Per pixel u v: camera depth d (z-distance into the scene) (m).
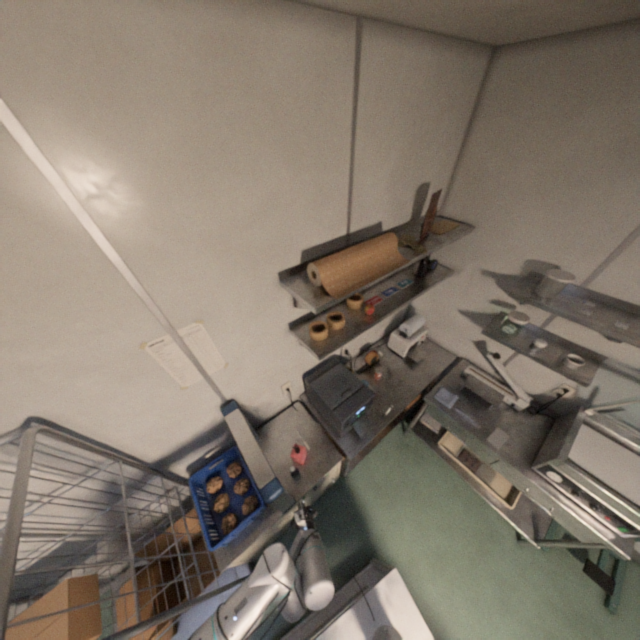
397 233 1.306
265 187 0.722
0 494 0.743
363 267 0.976
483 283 1.493
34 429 0.640
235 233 0.744
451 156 1.236
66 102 0.419
